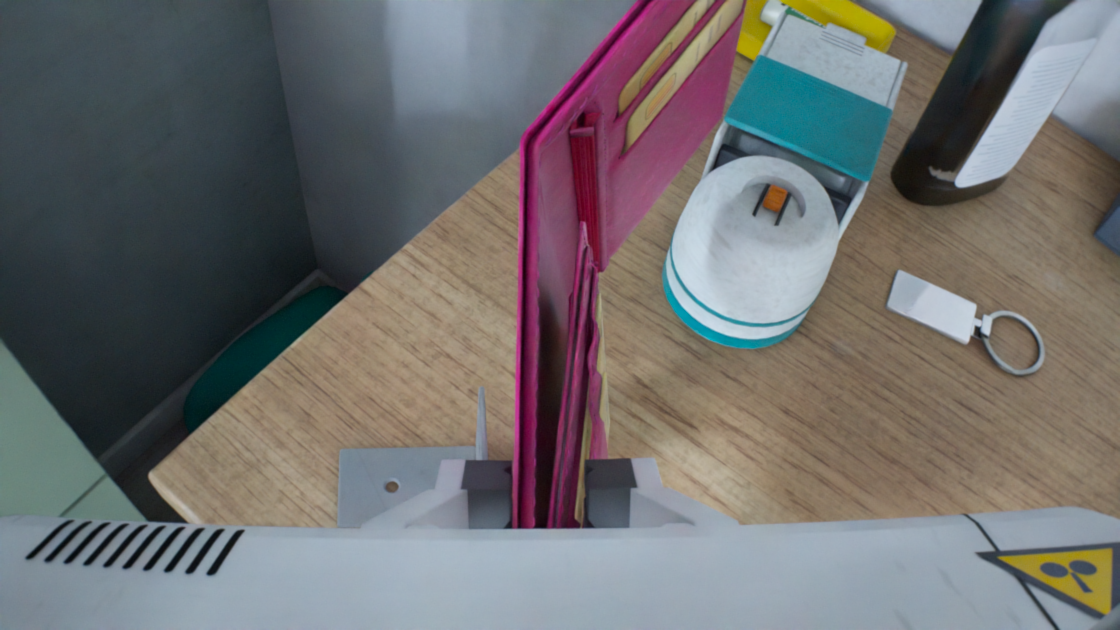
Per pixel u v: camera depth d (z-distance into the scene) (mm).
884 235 434
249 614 119
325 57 997
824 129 382
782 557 132
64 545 133
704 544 137
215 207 1138
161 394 1274
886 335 401
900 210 444
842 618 117
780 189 361
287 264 1356
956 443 374
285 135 1170
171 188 1048
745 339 383
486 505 178
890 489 360
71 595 120
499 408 367
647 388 378
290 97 1114
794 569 129
